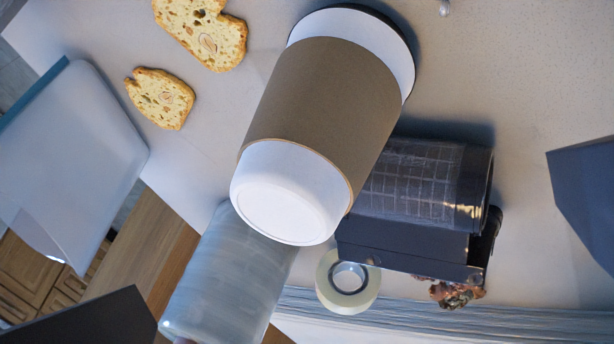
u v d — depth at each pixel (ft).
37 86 1.048
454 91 0.826
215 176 1.366
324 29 0.705
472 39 0.729
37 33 1.124
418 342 1.523
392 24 0.739
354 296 1.312
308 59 0.668
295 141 0.593
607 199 0.192
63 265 8.888
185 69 1.039
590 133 0.776
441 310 1.468
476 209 0.788
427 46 0.773
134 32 0.998
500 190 0.983
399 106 0.722
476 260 0.870
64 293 8.846
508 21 0.679
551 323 1.268
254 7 0.836
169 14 0.896
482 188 0.780
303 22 0.754
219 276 1.269
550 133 0.813
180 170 1.415
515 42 0.702
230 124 1.143
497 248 1.152
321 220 0.597
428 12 0.721
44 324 0.216
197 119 1.175
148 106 1.175
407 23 0.752
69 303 8.845
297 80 0.650
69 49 1.131
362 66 0.665
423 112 0.893
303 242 0.655
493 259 1.197
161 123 1.215
